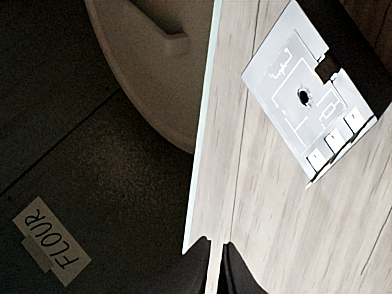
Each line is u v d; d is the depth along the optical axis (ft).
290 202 1.094
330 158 0.889
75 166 3.485
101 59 3.939
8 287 3.046
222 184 1.214
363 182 0.952
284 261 1.176
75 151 3.540
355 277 1.053
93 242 3.244
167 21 3.032
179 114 3.312
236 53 1.036
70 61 3.901
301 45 0.840
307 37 0.828
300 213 1.087
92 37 4.034
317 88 0.851
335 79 0.823
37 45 3.943
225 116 1.123
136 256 3.231
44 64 3.863
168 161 3.579
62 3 4.173
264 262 1.222
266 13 0.952
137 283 0.364
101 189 3.425
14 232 3.215
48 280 3.096
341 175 0.980
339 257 1.061
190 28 2.939
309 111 0.880
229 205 1.226
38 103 3.693
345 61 0.812
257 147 1.096
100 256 3.206
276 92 0.911
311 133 0.895
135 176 3.497
